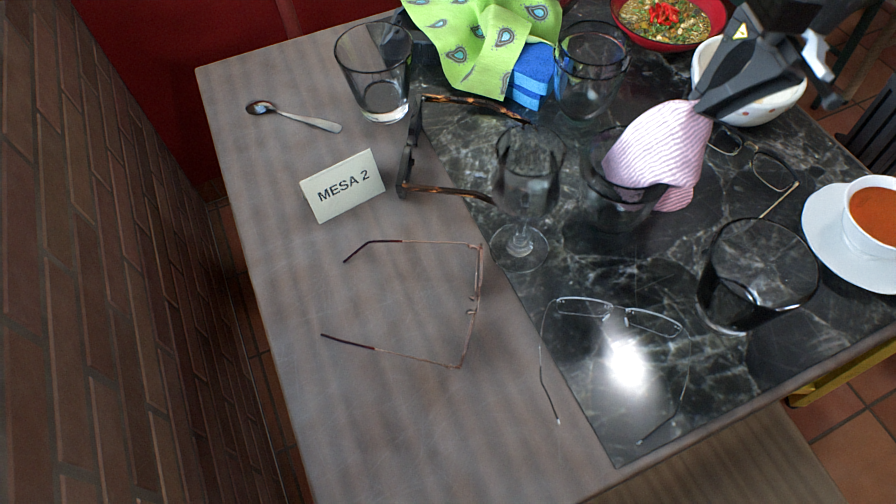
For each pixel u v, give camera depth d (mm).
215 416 957
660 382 543
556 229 643
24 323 511
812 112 1770
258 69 810
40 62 793
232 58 825
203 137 1442
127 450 610
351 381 554
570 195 668
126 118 1140
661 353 559
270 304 602
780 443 785
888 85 728
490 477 502
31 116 696
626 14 804
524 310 591
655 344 564
